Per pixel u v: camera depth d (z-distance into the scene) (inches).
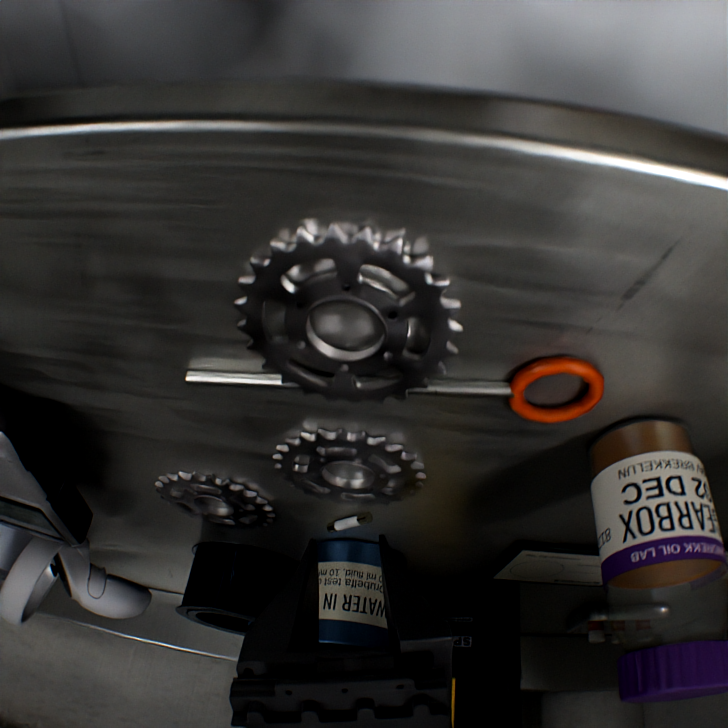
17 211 5.50
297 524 11.91
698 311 5.67
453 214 5.12
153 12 2.97
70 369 8.00
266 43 3.13
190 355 7.35
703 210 4.64
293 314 6.14
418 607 7.78
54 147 4.81
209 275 6.10
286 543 13.06
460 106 4.83
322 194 5.10
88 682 20.34
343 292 5.83
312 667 6.91
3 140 4.74
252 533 12.79
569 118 4.84
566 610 16.20
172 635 18.76
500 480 9.26
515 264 5.52
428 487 9.72
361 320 6.45
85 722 19.11
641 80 3.01
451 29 2.96
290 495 10.66
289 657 6.84
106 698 19.98
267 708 6.46
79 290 6.50
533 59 3.04
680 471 6.57
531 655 18.79
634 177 4.51
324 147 4.69
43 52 3.17
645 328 6.00
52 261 6.12
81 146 4.80
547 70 3.08
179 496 11.20
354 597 11.23
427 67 3.18
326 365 6.70
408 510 10.63
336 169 4.86
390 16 2.93
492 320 6.21
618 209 4.81
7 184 5.19
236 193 5.17
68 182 5.16
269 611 7.85
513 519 10.55
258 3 2.92
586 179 4.62
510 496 9.73
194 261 5.94
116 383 8.15
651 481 6.59
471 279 5.75
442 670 6.78
